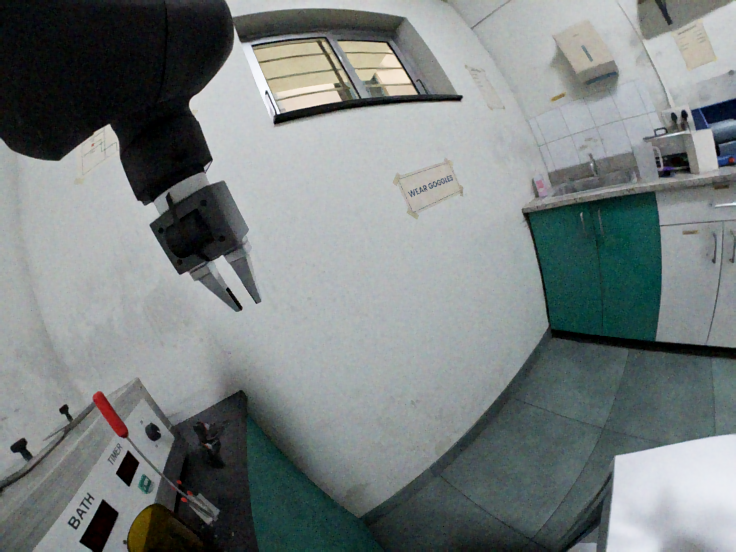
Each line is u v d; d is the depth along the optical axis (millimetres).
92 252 361
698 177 233
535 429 800
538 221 1054
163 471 207
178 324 479
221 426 392
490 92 1059
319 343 638
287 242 605
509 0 704
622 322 781
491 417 981
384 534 623
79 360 316
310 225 632
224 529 148
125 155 124
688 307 395
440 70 910
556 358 1098
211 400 503
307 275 628
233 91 521
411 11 841
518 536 385
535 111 1153
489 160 988
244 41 615
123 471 129
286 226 604
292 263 611
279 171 593
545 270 1132
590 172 1032
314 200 636
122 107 74
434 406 821
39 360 186
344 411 665
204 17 70
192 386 484
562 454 602
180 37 68
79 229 333
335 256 662
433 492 758
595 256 841
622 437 448
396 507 742
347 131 679
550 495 471
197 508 161
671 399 353
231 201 217
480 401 946
